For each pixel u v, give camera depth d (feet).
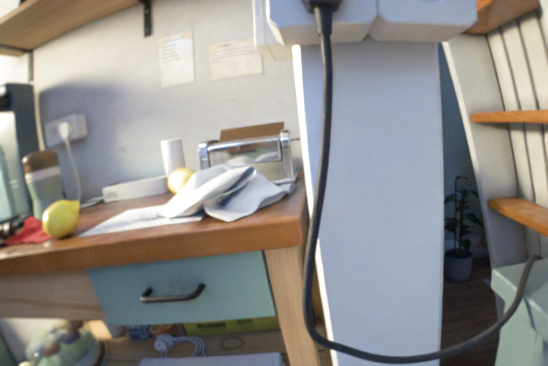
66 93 2.110
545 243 2.800
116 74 2.193
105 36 2.043
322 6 0.516
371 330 1.008
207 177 1.647
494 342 4.466
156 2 2.061
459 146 6.582
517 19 2.029
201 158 1.919
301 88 0.756
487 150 2.823
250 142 1.954
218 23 2.255
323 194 0.590
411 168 0.865
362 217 0.885
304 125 0.787
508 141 2.827
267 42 0.769
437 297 1.009
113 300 1.291
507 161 2.888
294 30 0.593
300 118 0.789
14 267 1.055
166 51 2.236
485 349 4.343
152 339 2.559
